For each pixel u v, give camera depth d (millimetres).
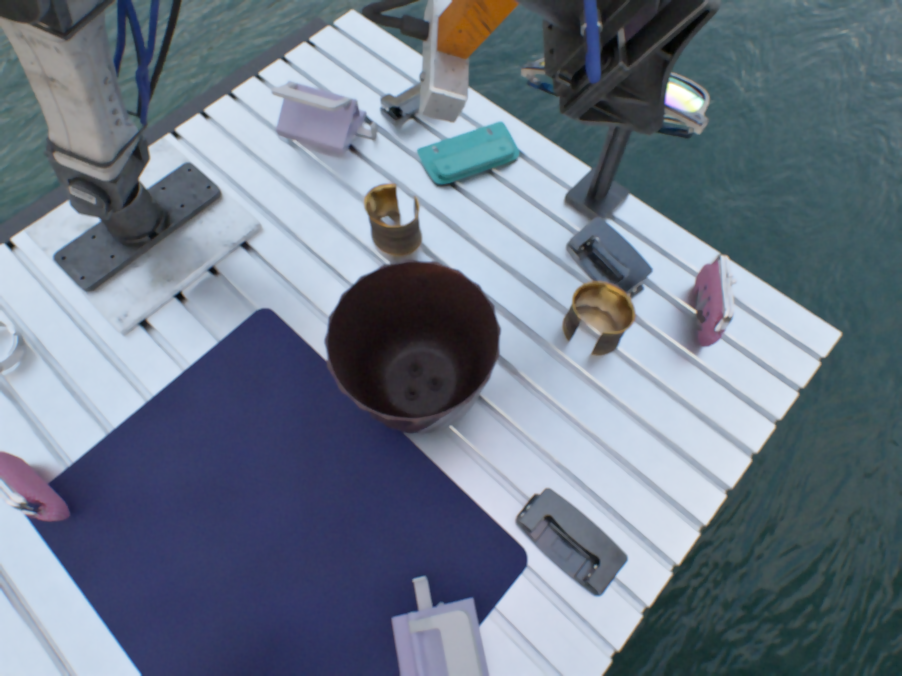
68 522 567
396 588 540
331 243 706
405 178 749
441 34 354
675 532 561
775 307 665
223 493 578
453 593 538
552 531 558
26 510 512
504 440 600
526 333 666
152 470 588
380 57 851
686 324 656
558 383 627
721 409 613
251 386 626
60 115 497
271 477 584
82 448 599
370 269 690
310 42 867
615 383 626
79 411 617
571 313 617
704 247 701
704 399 618
